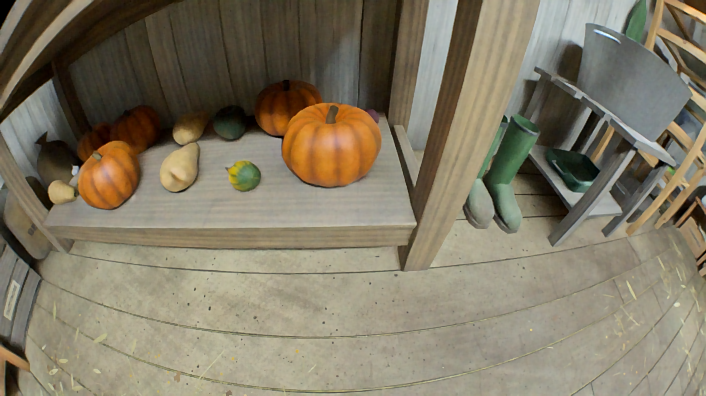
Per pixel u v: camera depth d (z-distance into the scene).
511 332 0.570
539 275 0.702
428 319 0.600
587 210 0.619
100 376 0.297
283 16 0.629
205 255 0.667
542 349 0.526
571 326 0.566
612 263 0.738
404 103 0.807
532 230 0.843
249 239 0.539
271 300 0.602
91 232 0.452
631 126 0.458
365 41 0.741
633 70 0.348
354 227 0.519
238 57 0.712
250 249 0.703
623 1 0.400
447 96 0.340
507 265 0.728
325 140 0.464
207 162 0.632
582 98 0.543
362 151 0.510
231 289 0.606
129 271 0.569
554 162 0.854
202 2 0.505
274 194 0.558
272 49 0.718
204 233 0.507
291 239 0.552
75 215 0.427
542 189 1.035
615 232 0.875
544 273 0.708
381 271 0.696
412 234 0.573
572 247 0.793
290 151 0.494
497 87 0.285
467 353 0.535
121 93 0.643
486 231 0.823
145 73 0.629
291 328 0.557
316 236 0.551
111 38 0.430
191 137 0.650
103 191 0.396
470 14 0.230
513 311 0.615
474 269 0.713
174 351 0.448
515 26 0.214
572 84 0.670
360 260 0.713
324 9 0.633
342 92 0.894
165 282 0.578
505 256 0.752
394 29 0.652
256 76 0.787
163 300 0.537
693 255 0.770
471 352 0.537
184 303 0.548
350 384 0.476
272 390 0.442
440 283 0.676
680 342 0.377
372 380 0.486
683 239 0.894
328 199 0.559
